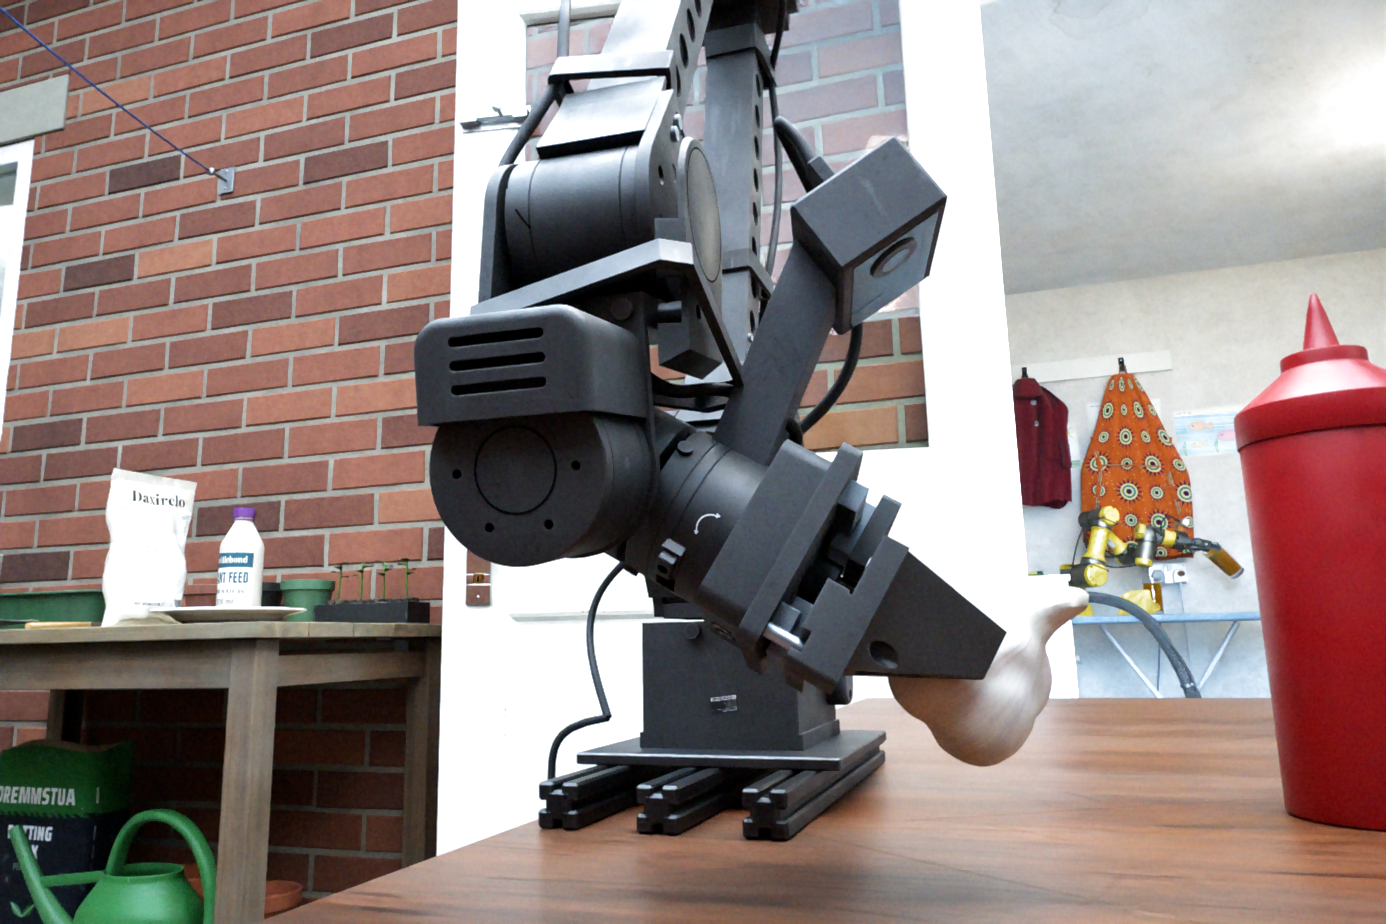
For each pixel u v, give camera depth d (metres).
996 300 1.485
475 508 0.285
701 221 0.347
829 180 0.338
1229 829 0.402
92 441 2.142
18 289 2.302
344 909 0.309
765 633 0.289
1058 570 4.154
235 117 2.167
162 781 1.925
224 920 1.262
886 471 1.464
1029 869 0.342
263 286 2.057
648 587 0.525
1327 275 4.012
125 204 2.233
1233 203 3.518
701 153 0.354
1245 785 0.513
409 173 1.982
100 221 2.251
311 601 1.758
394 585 1.828
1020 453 4.181
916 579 0.278
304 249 2.042
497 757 1.475
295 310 2.020
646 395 0.316
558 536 0.278
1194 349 4.128
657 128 0.342
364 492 1.889
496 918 0.295
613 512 0.288
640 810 0.477
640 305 0.317
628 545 0.335
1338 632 0.408
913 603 0.278
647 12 0.452
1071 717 0.939
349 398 1.935
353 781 1.785
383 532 1.856
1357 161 3.219
